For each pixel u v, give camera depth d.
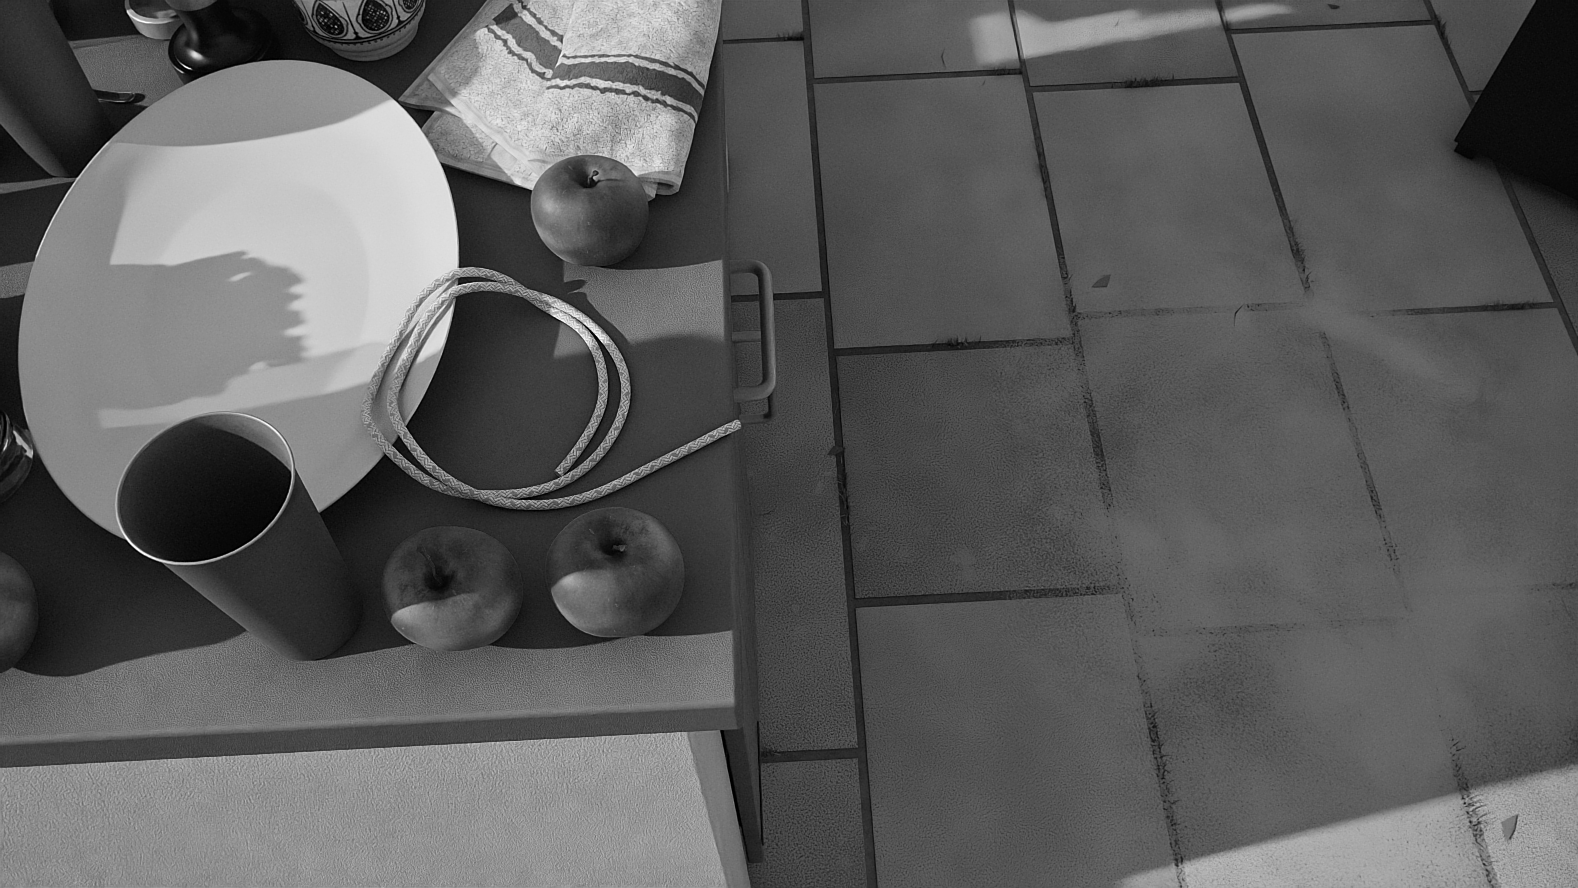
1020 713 1.579
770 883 1.482
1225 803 1.520
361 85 0.837
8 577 0.636
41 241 0.810
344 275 0.785
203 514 0.612
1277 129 2.058
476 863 0.975
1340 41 2.156
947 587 1.665
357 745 0.674
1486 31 2.162
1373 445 1.762
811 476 1.751
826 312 1.895
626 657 0.664
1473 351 1.837
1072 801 1.524
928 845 1.501
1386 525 1.700
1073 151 2.041
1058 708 1.581
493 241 0.805
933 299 1.898
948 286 1.910
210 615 0.680
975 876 1.482
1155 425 1.783
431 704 0.653
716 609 0.677
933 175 2.020
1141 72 2.126
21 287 0.792
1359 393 1.805
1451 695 1.582
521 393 0.747
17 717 0.653
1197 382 1.818
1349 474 1.740
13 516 0.711
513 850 0.948
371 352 0.753
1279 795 1.523
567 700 0.653
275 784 0.788
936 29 2.185
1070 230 1.960
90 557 0.698
